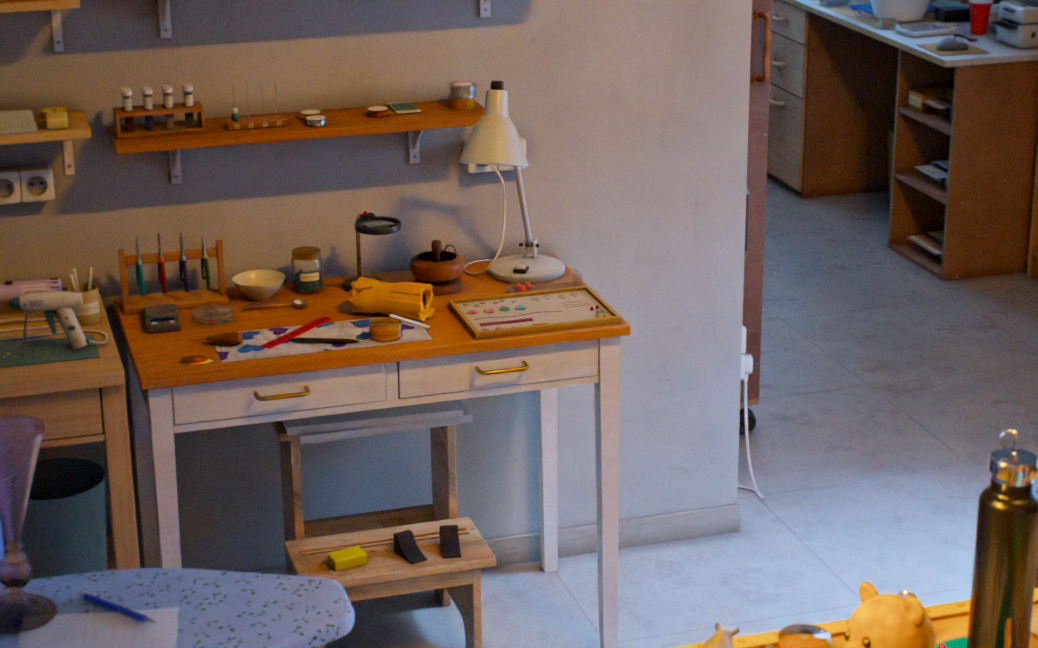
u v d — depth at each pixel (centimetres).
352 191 412.6
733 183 437.9
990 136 632.1
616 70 421.0
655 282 440.2
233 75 397.3
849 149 738.7
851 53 726.0
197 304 397.7
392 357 373.1
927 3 677.3
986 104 627.9
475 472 442.6
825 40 721.2
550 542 446.2
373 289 389.1
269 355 370.9
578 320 384.4
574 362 387.1
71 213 396.9
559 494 450.7
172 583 247.4
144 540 417.2
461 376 381.0
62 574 385.7
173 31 391.0
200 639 233.6
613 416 393.4
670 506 460.4
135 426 408.3
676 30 422.0
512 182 422.4
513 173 421.8
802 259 668.3
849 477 496.7
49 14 383.0
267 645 232.1
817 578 444.2
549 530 445.1
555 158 423.5
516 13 410.4
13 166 390.5
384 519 427.7
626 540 459.1
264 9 394.8
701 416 454.9
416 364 377.4
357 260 409.2
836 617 426.6
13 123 377.8
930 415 535.2
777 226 705.4
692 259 441.0
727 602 433.7
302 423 392.9
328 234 414.2
